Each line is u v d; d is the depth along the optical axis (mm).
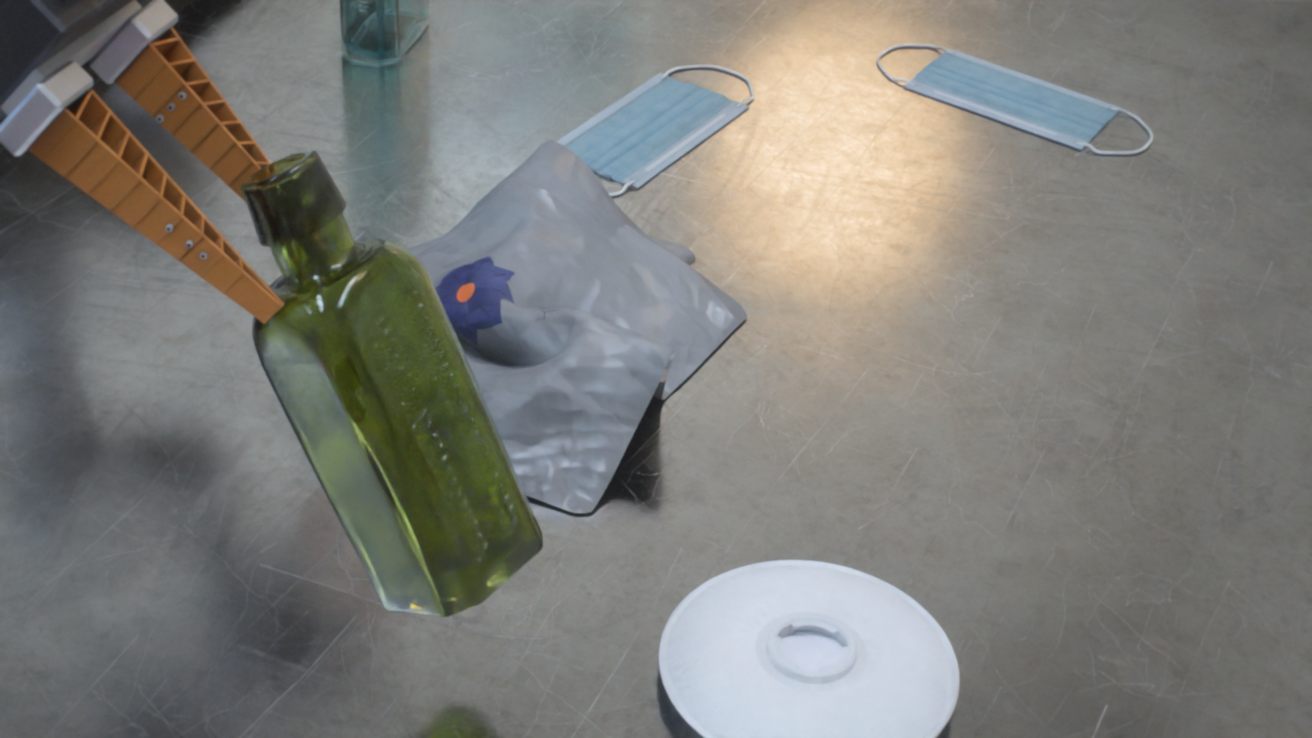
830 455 946
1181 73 1292
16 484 894
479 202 1039
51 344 982
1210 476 949
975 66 1278
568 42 1273
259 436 933
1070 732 808
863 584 850
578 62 1252
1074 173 1176
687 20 1308
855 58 1279
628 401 915
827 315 1041
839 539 898
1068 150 1198
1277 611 873
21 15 656
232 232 1073
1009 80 1265
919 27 1321
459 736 788
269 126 1167
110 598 839
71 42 689
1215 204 1158
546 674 819
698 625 823
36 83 668
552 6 1314
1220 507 930
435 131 1172
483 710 800
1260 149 1216
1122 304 1065
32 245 1052
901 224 1118
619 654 831
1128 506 927
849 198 1137
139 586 846
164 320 1004
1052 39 1320
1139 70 1291
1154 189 1167
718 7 1327
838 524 906
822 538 897
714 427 959
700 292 1023
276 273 1043
